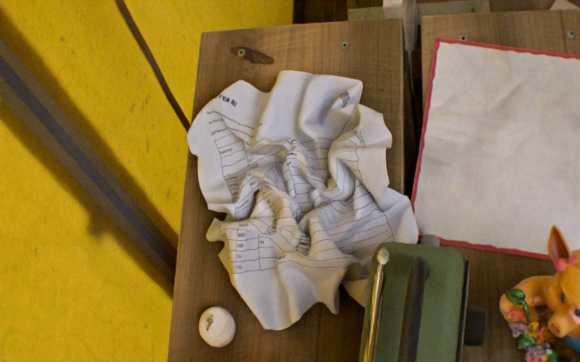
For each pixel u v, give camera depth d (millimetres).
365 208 644
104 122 725
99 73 713
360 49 730
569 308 487
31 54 594
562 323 486
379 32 733
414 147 865
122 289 760
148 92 827
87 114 690
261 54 750
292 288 629
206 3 1037
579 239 623
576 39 690
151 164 839
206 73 754
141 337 804
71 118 660
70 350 649
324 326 642
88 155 687
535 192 645
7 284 557
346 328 638
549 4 1079
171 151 900
